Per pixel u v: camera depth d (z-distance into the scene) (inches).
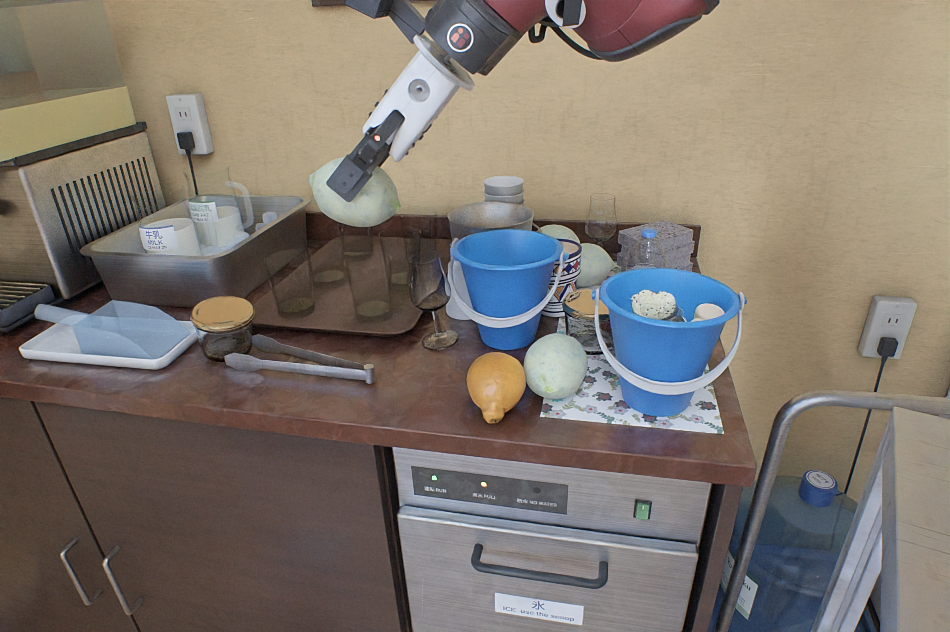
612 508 28.80
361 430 27.81
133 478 34.55
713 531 27.94
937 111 37.56
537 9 21.02
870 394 29.47
